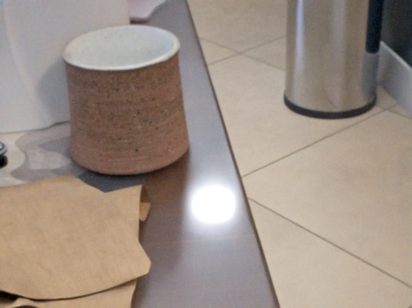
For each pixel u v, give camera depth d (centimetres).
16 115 63.6
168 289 47.4
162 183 57.0
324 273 171.5
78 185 54.5
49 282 46.6
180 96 57.1
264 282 47.3
